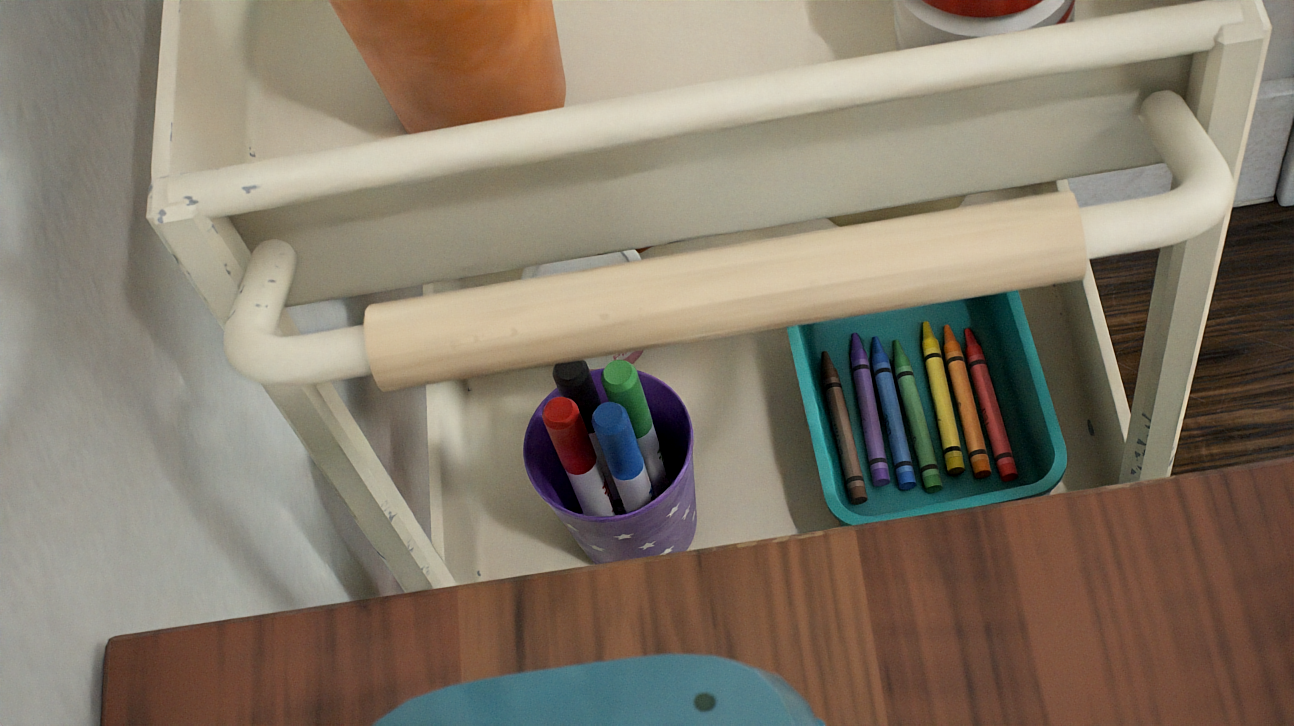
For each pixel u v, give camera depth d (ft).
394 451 3.195
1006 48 1.580
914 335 3.014
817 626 1.653
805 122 1.702
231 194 1.636
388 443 3.159
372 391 3.102
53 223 1.825
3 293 1.679
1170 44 1.573
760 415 2.996
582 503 2.748
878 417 2.925
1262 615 1.594
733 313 1.507
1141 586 1.625
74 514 1.764
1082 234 1.478
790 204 1.817
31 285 1.747
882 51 1.944
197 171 1.661
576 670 1.152
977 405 2.930
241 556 2.259
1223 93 1.628
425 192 1.739
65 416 1.780
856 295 1.501
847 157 1.757
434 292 2.958
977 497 2.683
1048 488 2.673
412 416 3.390
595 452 2.739
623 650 1.670
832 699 1.616
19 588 1.615
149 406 2.019
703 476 2.954
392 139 1.633
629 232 1.832
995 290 1.513
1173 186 1.818
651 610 1.686
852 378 2.990
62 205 1.856
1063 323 2.992
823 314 1.515
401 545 2.282
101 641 1.780
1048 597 1.634
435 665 1.690
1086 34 1.575
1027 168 1.802
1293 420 4.355
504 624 1.701
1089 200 4.612
